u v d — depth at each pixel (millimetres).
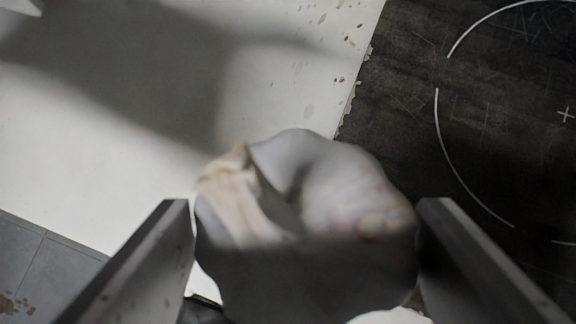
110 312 62
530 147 269
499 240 258
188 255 106
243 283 83
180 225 99
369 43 290
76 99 297
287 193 85
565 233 257
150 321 79
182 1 308
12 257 1148
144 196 280
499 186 265
